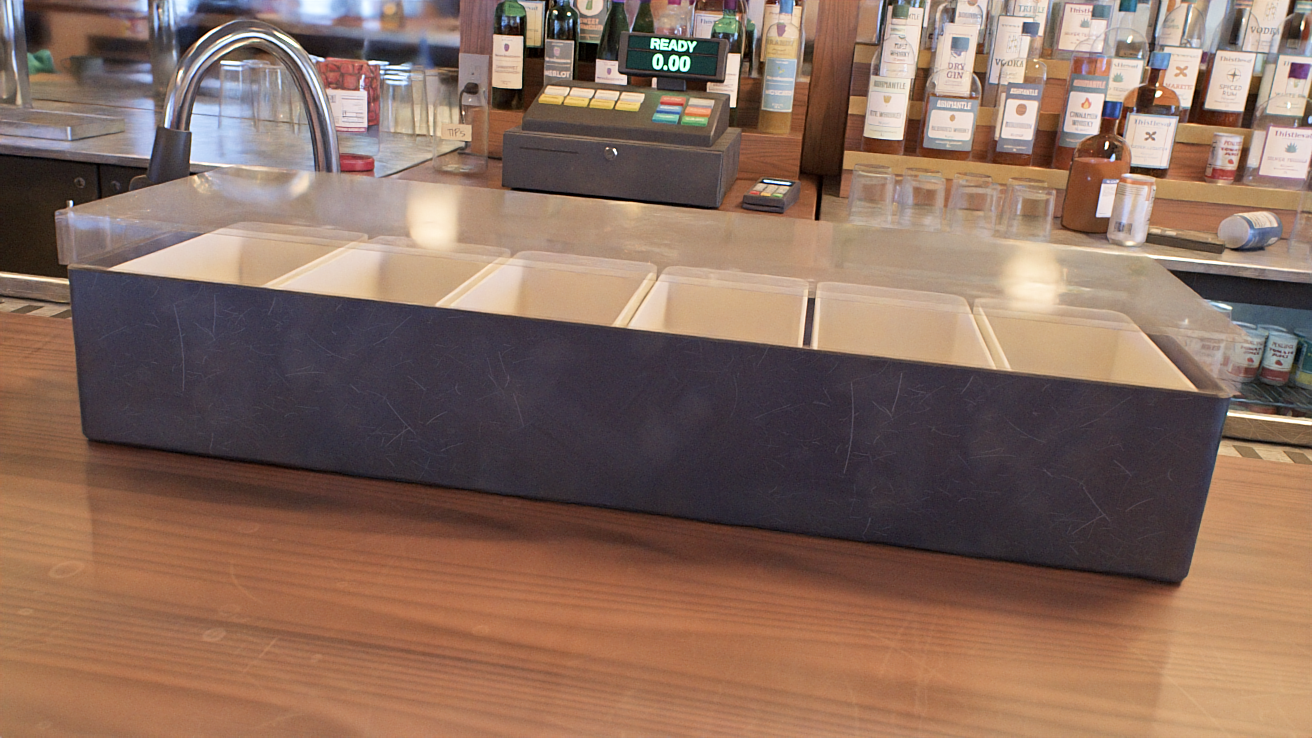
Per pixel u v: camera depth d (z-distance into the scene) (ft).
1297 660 1.417
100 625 1.301
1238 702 1.318
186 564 1.446
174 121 2.748
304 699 1.197
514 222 7.176
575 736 1.170
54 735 1.114
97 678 1.206
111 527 1.525
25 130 7.708
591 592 1.451
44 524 1.520
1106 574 1.602
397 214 7.277
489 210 7.081
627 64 7.653
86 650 1.253
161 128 2.751
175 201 2.772
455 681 1.247
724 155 6.900
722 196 7.103
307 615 1.352
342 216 7.319
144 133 8.278
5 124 7.717
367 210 7.282
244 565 1.454
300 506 1.624
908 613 1.458
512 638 1.336
